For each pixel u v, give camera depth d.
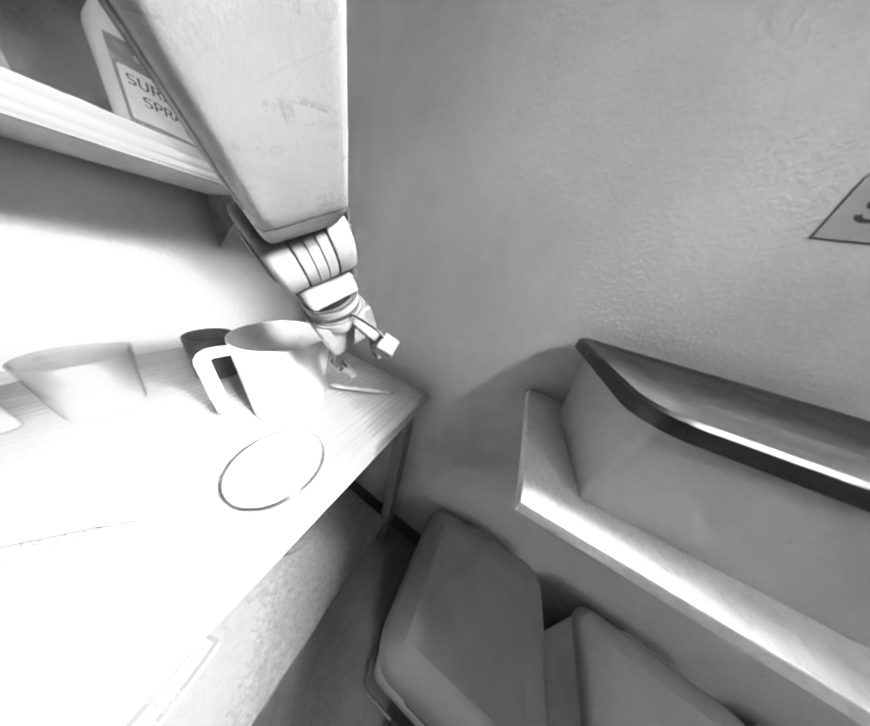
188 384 0.381
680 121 0.224
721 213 0.231
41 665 0.126
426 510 0.759
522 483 0.213
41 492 0.201
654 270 0.274
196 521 0.210
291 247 0.136
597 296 0.315
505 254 0.362
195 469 0.254
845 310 0.208
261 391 0.305
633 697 0.333
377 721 0.510
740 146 0.210
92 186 0.317
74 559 0.168
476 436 0.525
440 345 0.493
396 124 0.381
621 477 0.172
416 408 0.473
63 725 0.113
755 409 0.167
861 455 0.124
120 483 0.223
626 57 0.228
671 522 0.167
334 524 0.729
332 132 0.076
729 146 0.214
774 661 0.127
